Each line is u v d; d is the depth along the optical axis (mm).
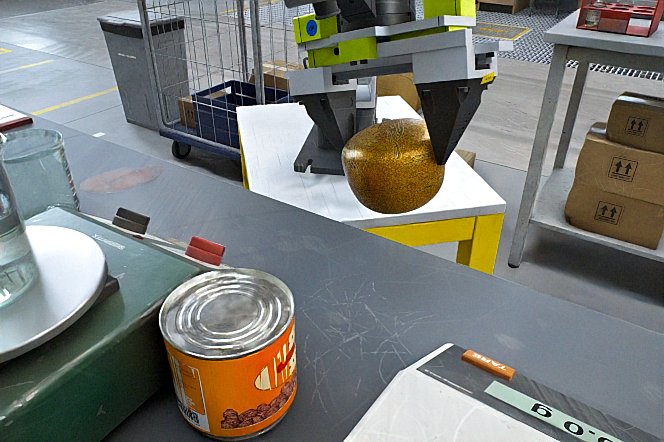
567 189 2083
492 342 424
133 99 3135
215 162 2796
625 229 1751
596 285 1919
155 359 357
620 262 2039
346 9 369
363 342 424
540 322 444
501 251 2101
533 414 306
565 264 2027
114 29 2924
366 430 283
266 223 578
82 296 324
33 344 294
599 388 385
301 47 435
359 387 386
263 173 759
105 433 336
